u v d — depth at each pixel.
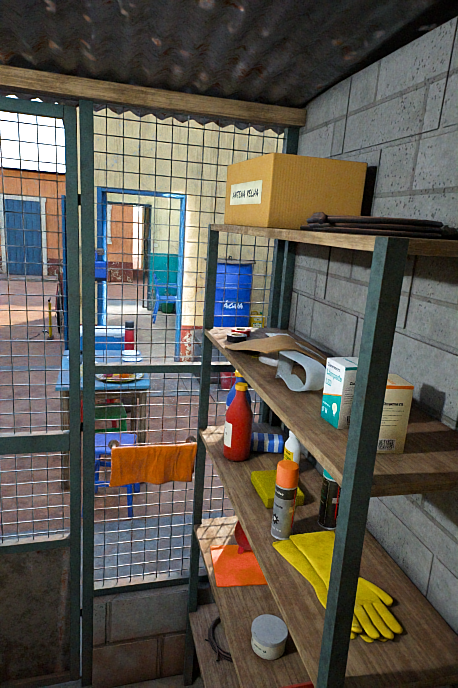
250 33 1.117
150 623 1.927
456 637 0.906
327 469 0.757
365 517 0.700
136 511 3.113
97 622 1.864
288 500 1.114
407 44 1.070
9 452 1.652
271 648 1.265
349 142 1.298
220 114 1.500
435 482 0.717
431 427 0.914
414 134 1.036
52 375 5.575
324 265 1.432
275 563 1.059
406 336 1.054
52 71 1.418
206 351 1.646
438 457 0.792
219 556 1.638
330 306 1.397
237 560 1.625
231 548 1.682
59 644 1.909
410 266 1.040
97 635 1.879
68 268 1.550
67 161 1.473
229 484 1.361
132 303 10.516
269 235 1.013
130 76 1.402
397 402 0.771
